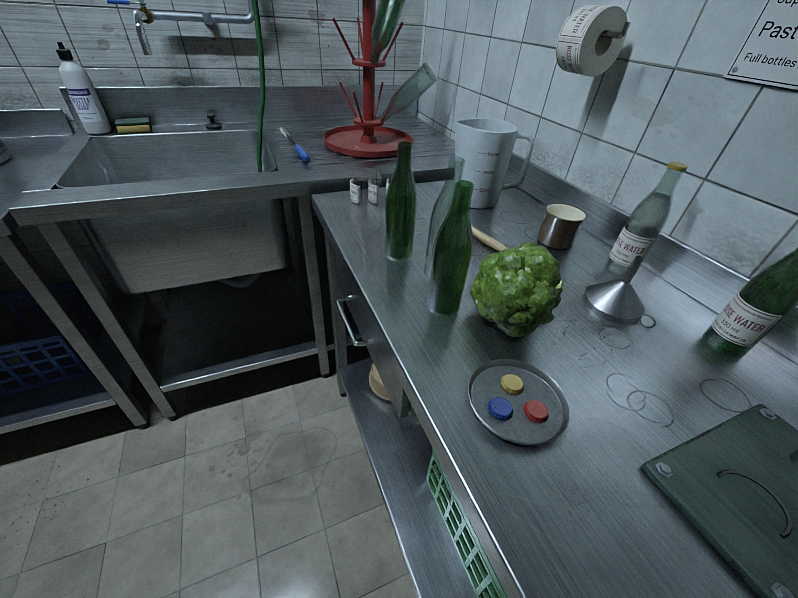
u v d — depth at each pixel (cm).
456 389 48.6
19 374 122.0
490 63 108.6
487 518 36.5
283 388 148.1
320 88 136.9
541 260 49.3
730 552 34.4
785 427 45.7
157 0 107.6
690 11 60.9
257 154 128.8
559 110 89.3
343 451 129.0
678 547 35.5
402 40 139.3
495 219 89.0
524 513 37.1
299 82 134.7
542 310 49.9
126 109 118.8
